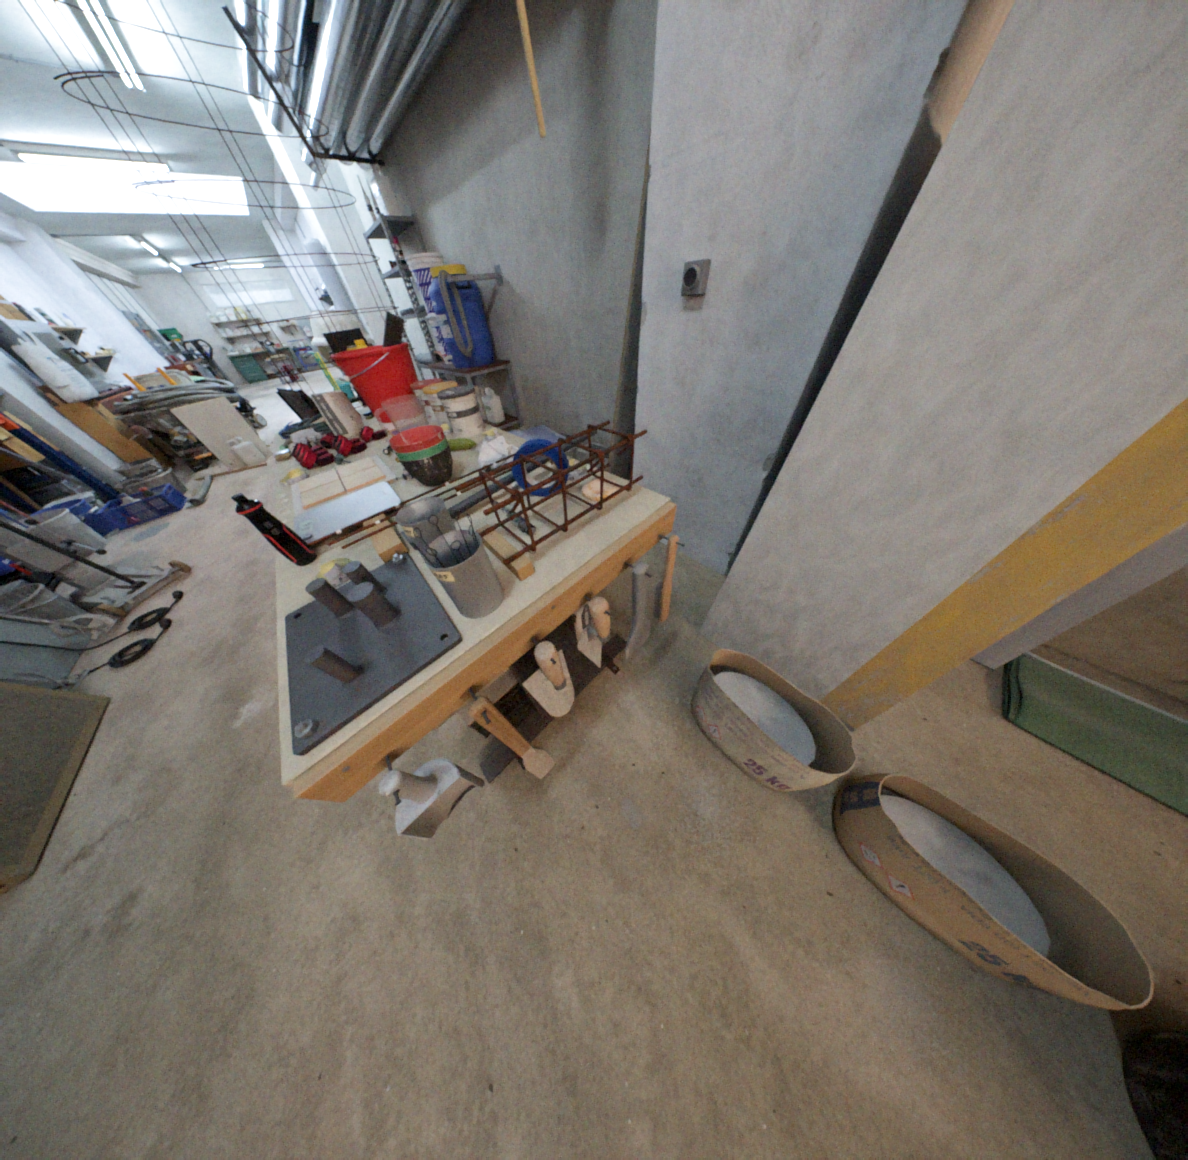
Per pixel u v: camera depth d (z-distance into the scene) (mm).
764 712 733
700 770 778
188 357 6257
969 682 869
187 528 2105
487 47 1239
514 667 598
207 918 645
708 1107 445
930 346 463
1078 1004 475
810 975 526
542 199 1431
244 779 853
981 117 364
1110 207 328
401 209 2400
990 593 521
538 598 419
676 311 867
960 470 486
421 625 384
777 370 759
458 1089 474
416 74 1468
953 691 856
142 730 991
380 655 355
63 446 2506
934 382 473
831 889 601
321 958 591
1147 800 644
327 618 408
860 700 757
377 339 3659
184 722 1000
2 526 1223
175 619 1395
